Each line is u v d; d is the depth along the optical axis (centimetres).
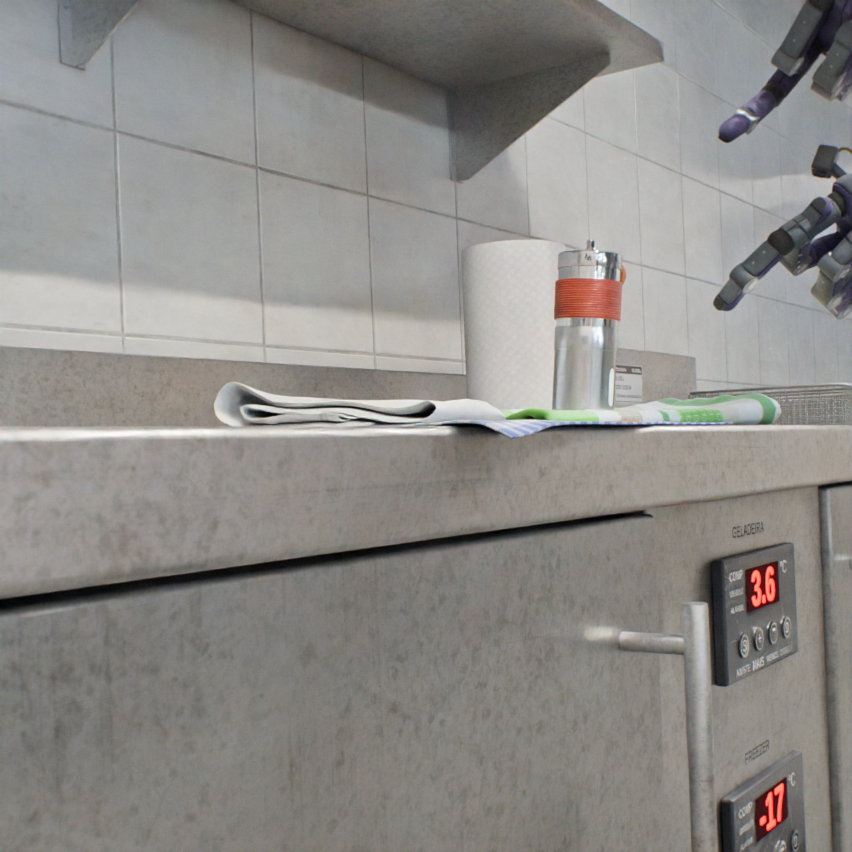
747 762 73.0
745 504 74.2
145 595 33.3
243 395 60.5
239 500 33.2
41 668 30.4
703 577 68.3
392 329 150.8
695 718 55.1
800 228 99.6
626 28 145.0
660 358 210.9
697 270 234.3
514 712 49.4
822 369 299.6
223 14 127.6
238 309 128.0
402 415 57.5
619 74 208.2
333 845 39.6
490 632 48.0
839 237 105.9
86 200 111.7
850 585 90.0
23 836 29.8
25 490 27.5
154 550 30.6
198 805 34.7
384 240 150.0
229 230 127.3
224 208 126.8
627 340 207.1
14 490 27.2
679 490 58.4
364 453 38.0
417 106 157.0
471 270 138.2
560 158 189.2
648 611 60.4
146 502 30.5
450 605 45.8
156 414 115.3
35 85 107.4
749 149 261.2
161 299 119.0
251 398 61.2
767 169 270.6
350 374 140.2
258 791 36.7
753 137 263.7
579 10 135.2
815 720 84.2
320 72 140.7
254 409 58.1
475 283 137.7
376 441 38.5
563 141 190.2
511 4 132.6
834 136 315.7
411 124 155.7
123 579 29.9
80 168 111.3
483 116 160.9
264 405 62.6
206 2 125.6
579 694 54.1
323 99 141.0
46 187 108.1
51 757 30.5
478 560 47.5
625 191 208.5
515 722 49.4
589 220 196.8
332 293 141.2
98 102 113.3
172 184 120.8
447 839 45.0
